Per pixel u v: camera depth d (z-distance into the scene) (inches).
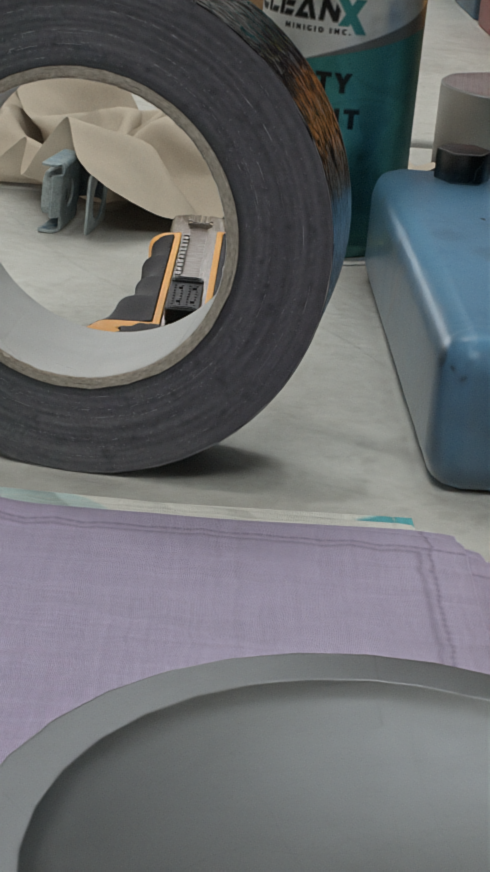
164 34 15.35
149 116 29.17
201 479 17.27
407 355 19.12
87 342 17.75
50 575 14.29
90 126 25.71
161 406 16.74
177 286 21.07
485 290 18.29
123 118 28.35
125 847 7.74
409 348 18.99
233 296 16.18
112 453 17.03
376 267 22.57
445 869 7.78
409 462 18.15
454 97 28.80
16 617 13.57
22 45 15.61
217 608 13.99
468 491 17.55
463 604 14.48
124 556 14.74
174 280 21.26
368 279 24.48
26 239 24.96
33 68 15.68
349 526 16.00
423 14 24.23
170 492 16.91
